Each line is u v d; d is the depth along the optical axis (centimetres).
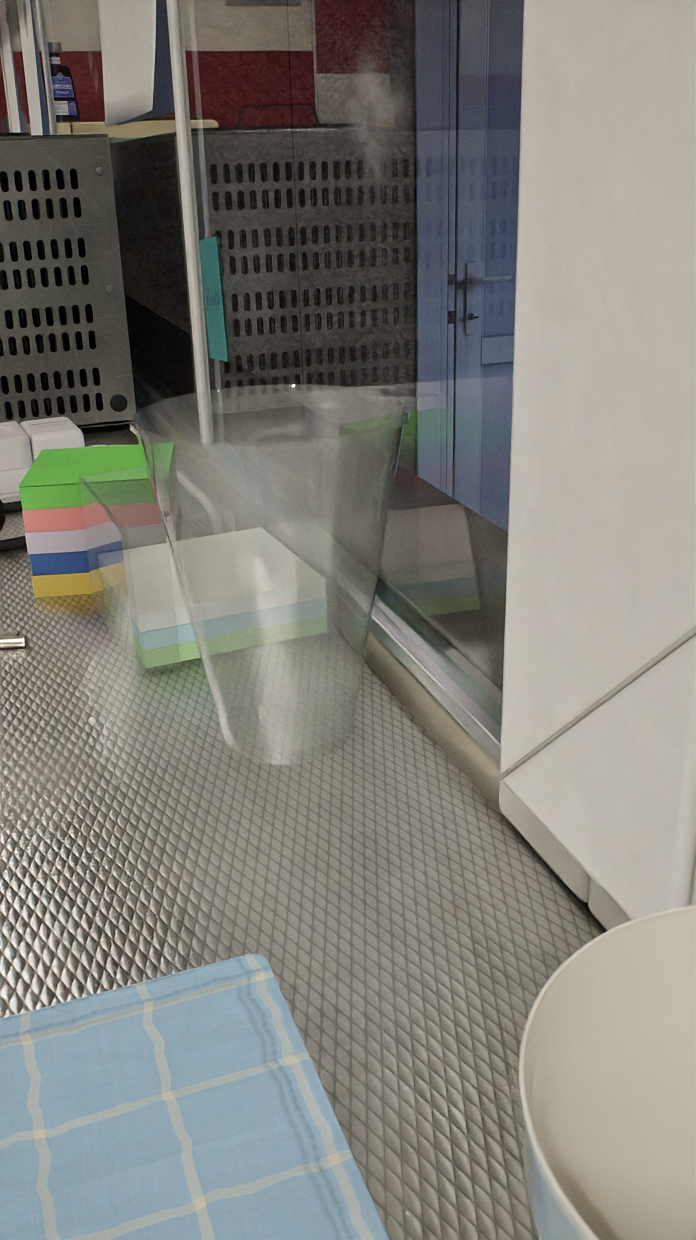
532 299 25.0
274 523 61.5
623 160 20.9
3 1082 26.7
